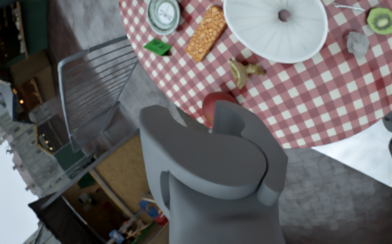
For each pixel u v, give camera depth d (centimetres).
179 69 41.6
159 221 156.0
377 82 17.8
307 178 158.2
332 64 22.0
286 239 241.7
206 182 7.9
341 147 36.5
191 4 30.5
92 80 336.2
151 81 220.8
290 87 28.6
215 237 6.3
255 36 21.4
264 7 20.7
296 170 162.3
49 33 405.1
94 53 274.5
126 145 279.7
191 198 8.2
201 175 8.2
